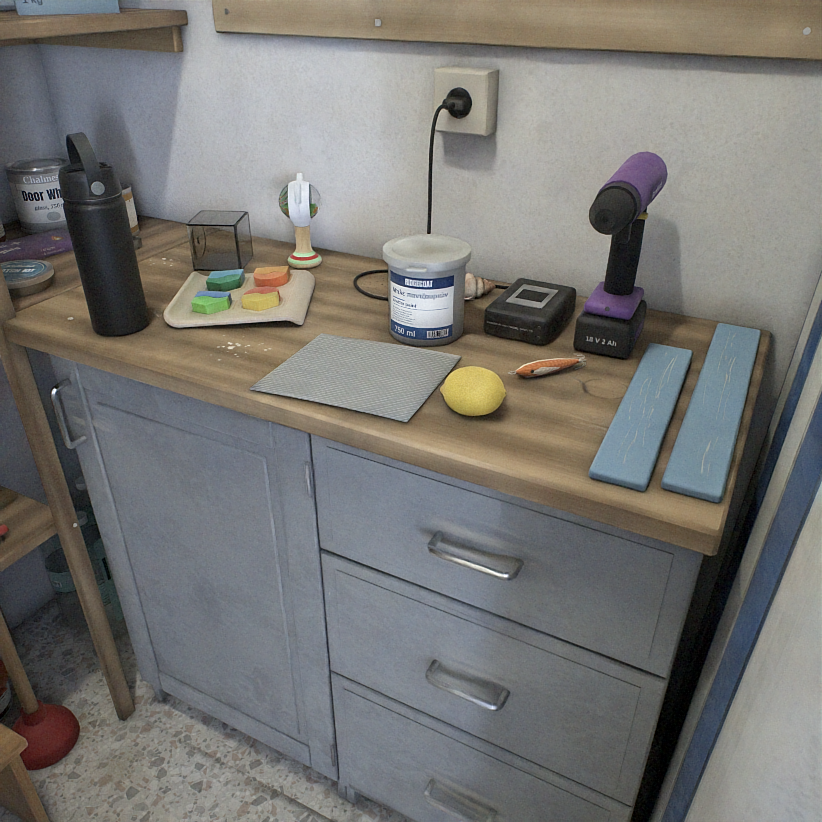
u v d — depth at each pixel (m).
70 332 0.988
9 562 1.146
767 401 1.047
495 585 0.859
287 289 1.067
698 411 0.792
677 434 0.775
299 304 1.027
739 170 0.928
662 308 1.056
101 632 1.337
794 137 0.884
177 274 1.174
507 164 1.064
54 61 1.380
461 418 0.802
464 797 1.098
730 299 1.006
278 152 1.239
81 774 1.363
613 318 0.913
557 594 0.820
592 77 0.958
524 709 0.939
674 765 0.904
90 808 1.308
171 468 1.066
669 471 0.698
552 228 1.077
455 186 1.118
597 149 0.996
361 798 1.325
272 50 1.156
